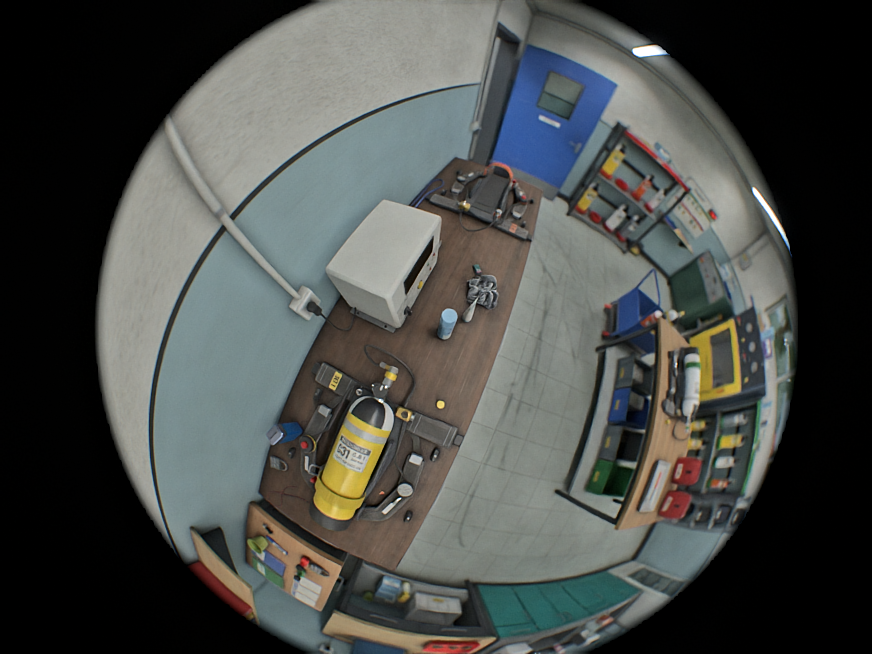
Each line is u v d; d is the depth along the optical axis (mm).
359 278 601
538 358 1829
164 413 143
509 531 1293
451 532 1269
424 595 815
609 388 1597
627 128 1050
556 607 507
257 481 545
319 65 156
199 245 205
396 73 361
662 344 1029
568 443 1601
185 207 129
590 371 1843
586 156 1869
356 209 708
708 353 1406
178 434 180
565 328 1957
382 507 613
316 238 585
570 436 1623
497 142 2099
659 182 1446
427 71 450
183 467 163
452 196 1167
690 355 886
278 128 226
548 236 2342
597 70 643
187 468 179
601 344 1954
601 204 2387
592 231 2546
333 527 439
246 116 130
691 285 1892
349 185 593
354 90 312
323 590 338
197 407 267
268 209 351
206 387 304
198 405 272
